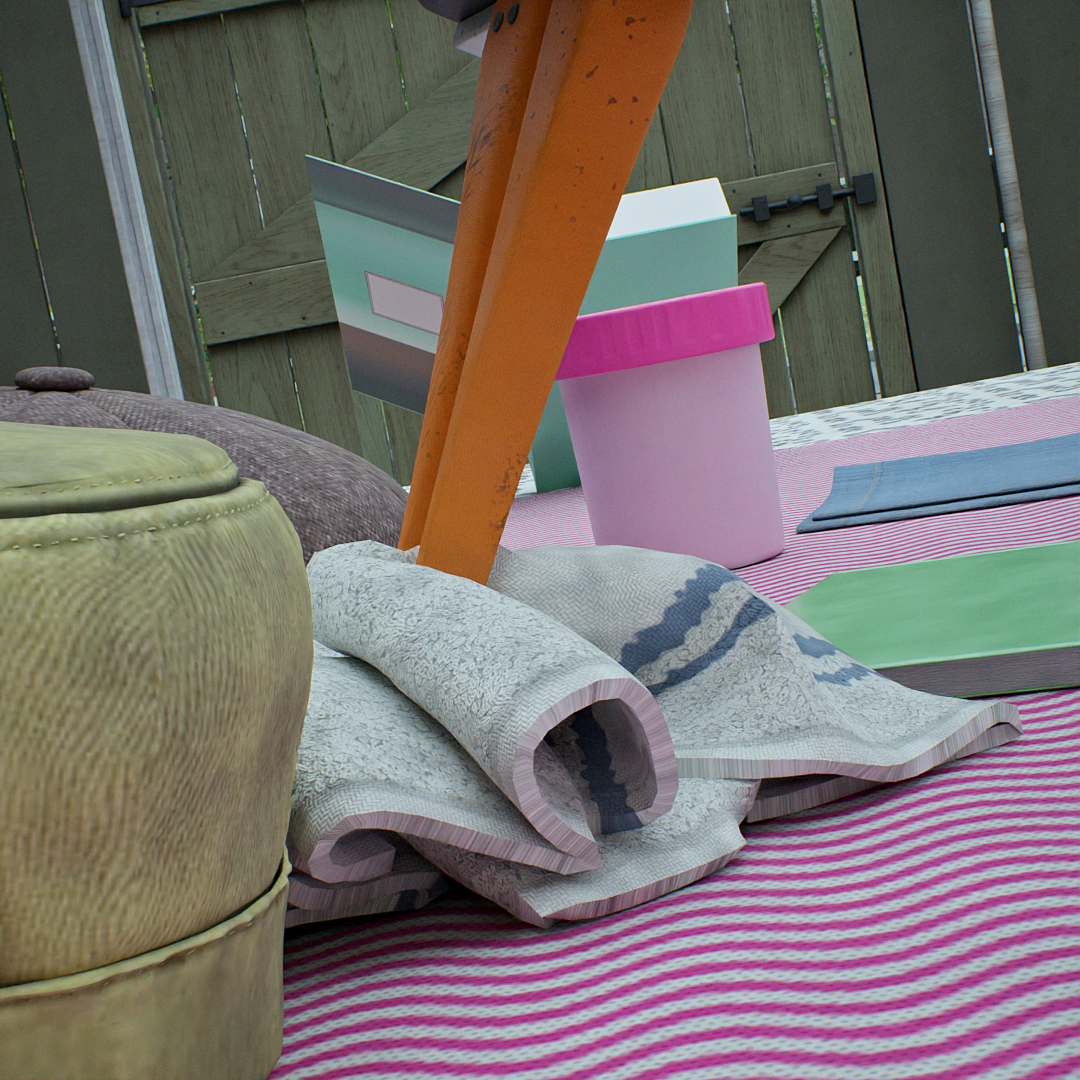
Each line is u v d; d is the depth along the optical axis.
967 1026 0.312
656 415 0.834
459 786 0.398
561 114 0.441
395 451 3.326
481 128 0.478
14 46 3.263
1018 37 3.218
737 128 3.263
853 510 0.927
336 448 0.699
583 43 0.439
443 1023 0.357
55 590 0.293
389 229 1.339
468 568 0.451
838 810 0.447
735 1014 0.335
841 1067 0.305
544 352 0.451
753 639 0.454
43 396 0.674
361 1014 0.370
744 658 0.454
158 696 0.303
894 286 3.257
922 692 0.497
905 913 0.370
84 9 1.642
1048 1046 0.299
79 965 0.301
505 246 0.448
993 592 0.613
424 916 0.425
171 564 0.309
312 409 3.323
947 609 0.599
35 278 3.295
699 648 0.460
